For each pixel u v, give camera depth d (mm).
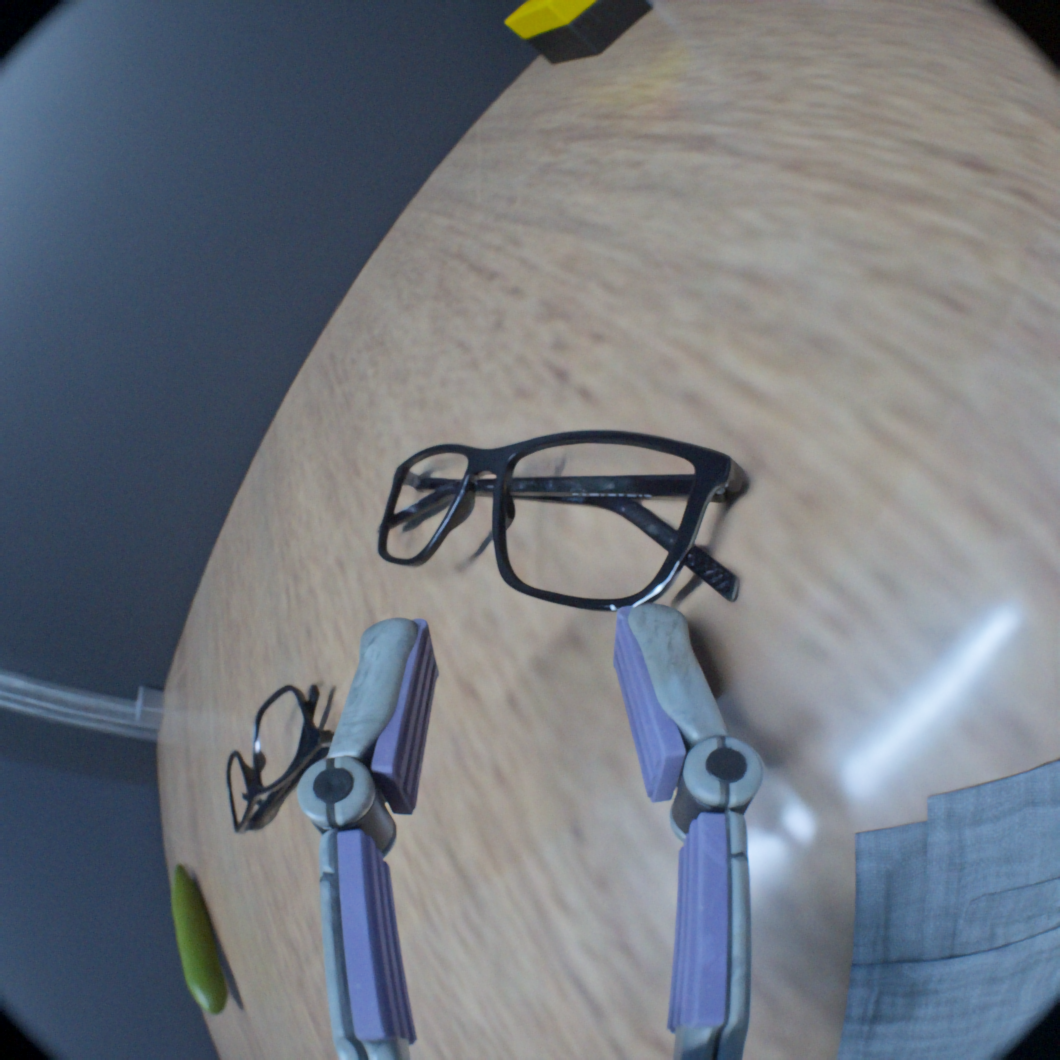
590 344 164
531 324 191
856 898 68
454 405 212
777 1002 69
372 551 227
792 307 115
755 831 89
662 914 95
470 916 131
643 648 88
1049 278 63
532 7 215
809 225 115
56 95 149
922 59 84
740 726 99
